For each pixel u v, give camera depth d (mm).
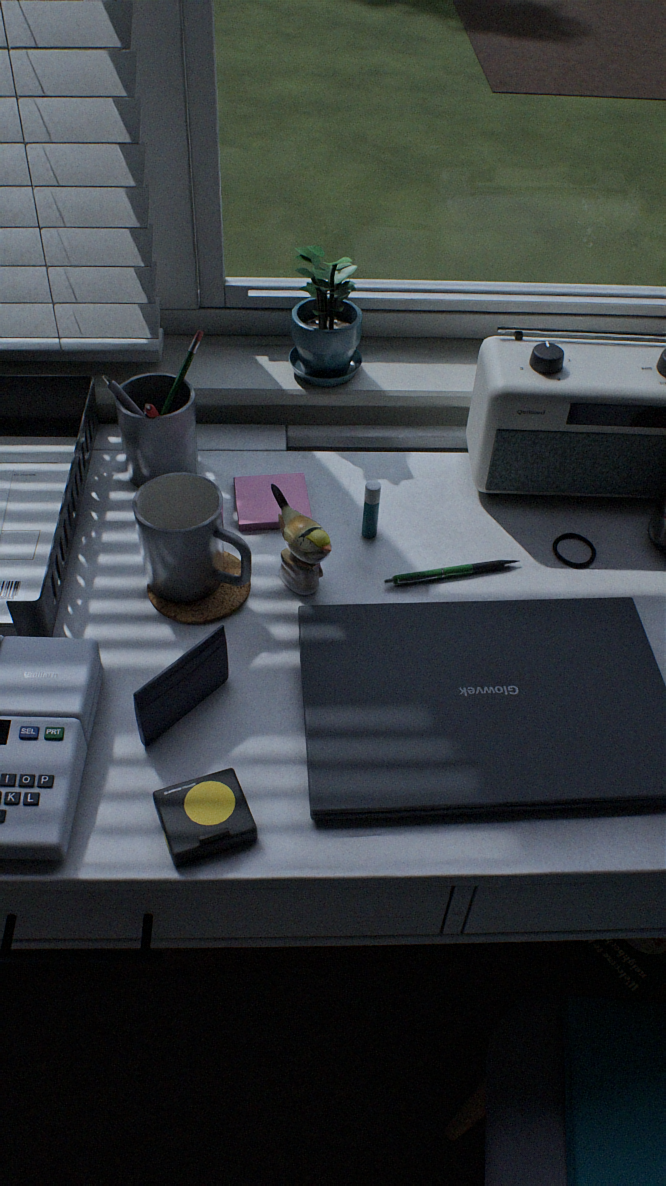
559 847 766
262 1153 1264
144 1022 1376
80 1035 1359
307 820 775
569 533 1013
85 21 868
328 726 816
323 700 834
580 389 953
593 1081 894
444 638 888
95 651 827
